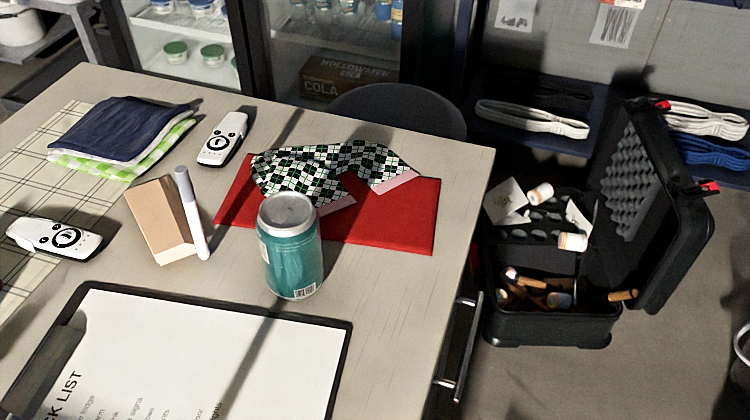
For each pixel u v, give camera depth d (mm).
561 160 2289
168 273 675
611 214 1799
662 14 2108
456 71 1963
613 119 1715
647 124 1572
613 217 1788
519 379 1622
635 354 1683
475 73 2467
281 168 784
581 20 2215
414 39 1788
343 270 682
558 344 1680
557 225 1805
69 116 882
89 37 2307
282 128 871
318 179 784
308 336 613
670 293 1493
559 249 1759
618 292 1575
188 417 549
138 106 878
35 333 616
